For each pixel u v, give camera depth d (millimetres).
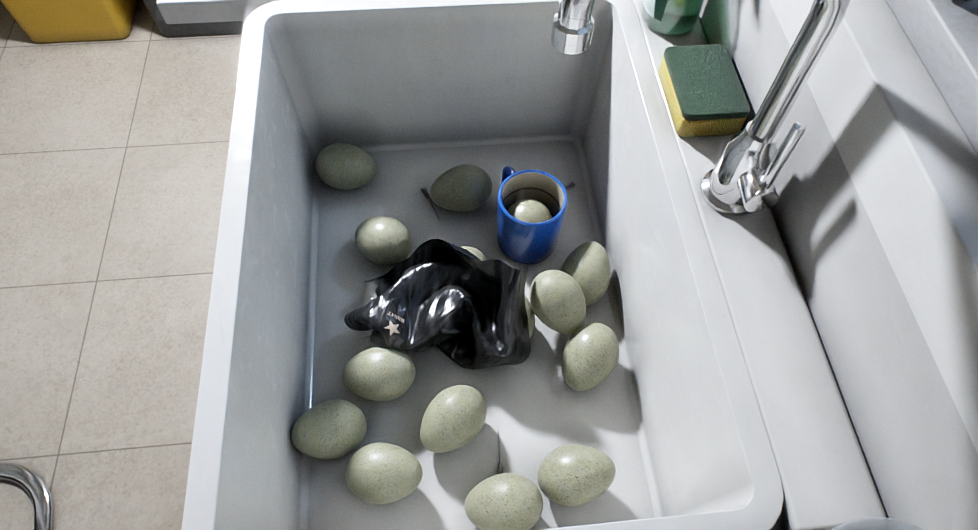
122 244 1604
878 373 491
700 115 636
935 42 466
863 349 507
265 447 596
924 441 448
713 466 563
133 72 1887
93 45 1936
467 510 660
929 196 427
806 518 485
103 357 1460
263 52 713
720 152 655
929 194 427
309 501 689
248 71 691
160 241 1612
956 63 449
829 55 522
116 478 1333
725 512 485
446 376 761
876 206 480
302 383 738
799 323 564
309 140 885
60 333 1485
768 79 619
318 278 820
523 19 777
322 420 667
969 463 410
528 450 722
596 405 749
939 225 420
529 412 743
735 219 615
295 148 811
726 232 608
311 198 869
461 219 870
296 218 782
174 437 1377
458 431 679
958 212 415
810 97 553
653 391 698
